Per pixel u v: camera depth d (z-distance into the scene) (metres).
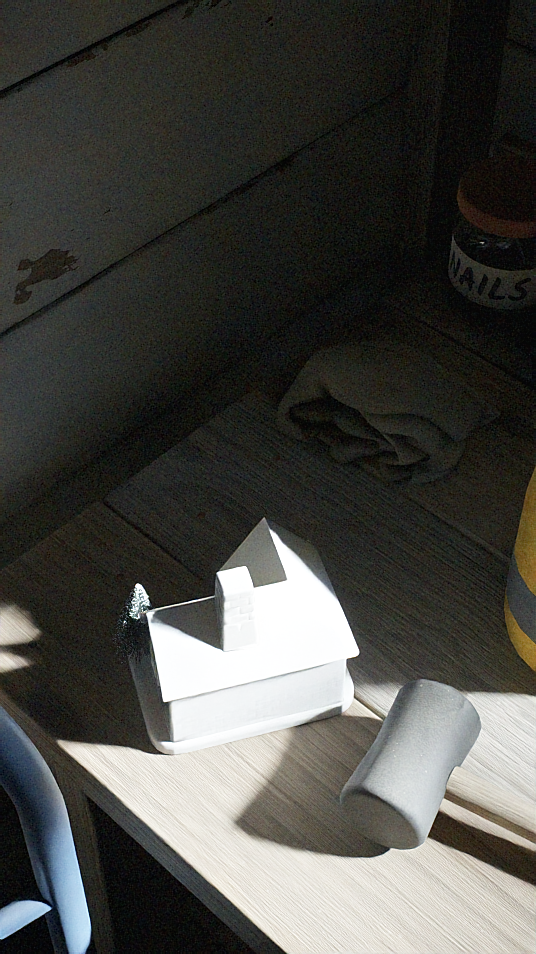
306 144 1.155
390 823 0.783
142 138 0.999
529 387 1.074
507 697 0.880
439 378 1.021
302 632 0.808
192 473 1.011
